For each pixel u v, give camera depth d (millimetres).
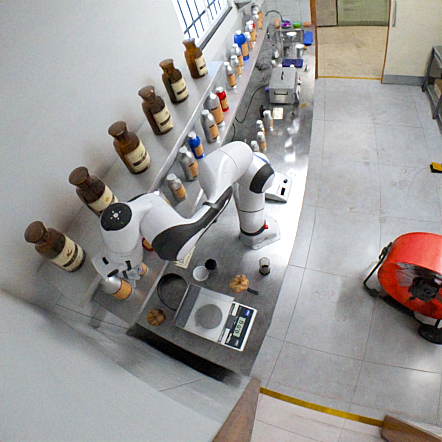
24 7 592
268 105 1941
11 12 565
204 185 655
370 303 1244
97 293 883
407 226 1468
